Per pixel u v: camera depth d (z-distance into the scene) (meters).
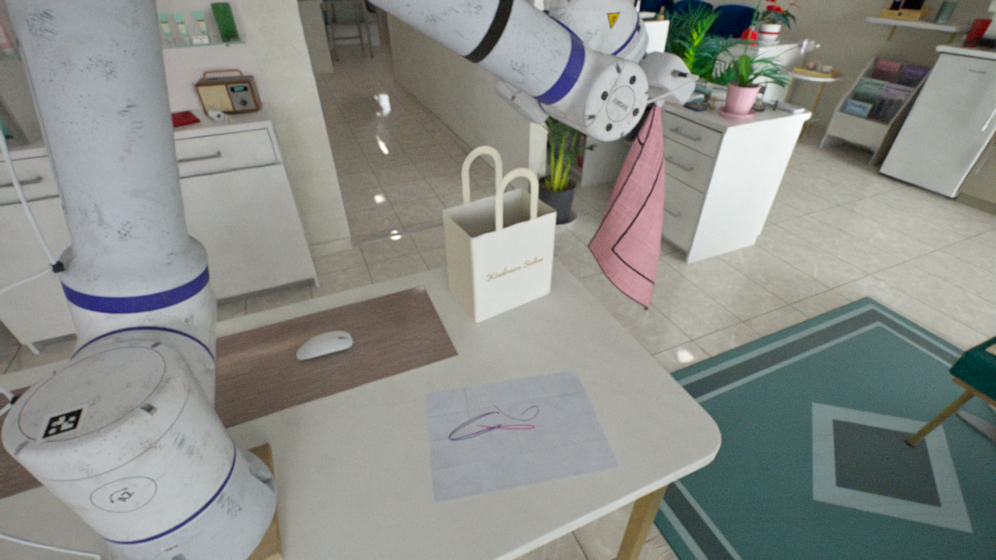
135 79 0.471
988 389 1.320
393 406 0.824
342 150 3.940
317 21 6.017
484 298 0.979
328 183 2.394
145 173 0.515
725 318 2.136
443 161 3.724
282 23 1.945
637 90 0.567
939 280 2.369
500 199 0.864
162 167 0.531
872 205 3.054
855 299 2.246
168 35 1.728
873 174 3.466
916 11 3.291
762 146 2.227
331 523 0.657
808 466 1.522
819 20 3.980
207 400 0.558
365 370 0.891
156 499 0.493
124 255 0.541
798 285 2.341
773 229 2.803
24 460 0.420
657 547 1.324
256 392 0.848
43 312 1.875
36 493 0.696
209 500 0.549
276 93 2.077
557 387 0.857
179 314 0.602
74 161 0.479
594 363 0.906
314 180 2.357
